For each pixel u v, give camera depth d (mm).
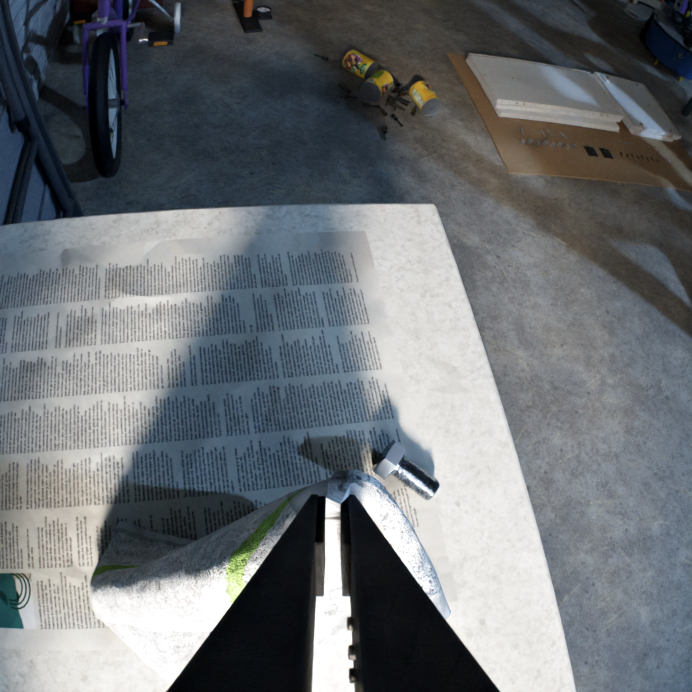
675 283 1712
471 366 527
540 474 1305
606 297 1616
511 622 419
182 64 1832
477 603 423
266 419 469
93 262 514
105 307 494
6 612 356
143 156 1585
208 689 70
